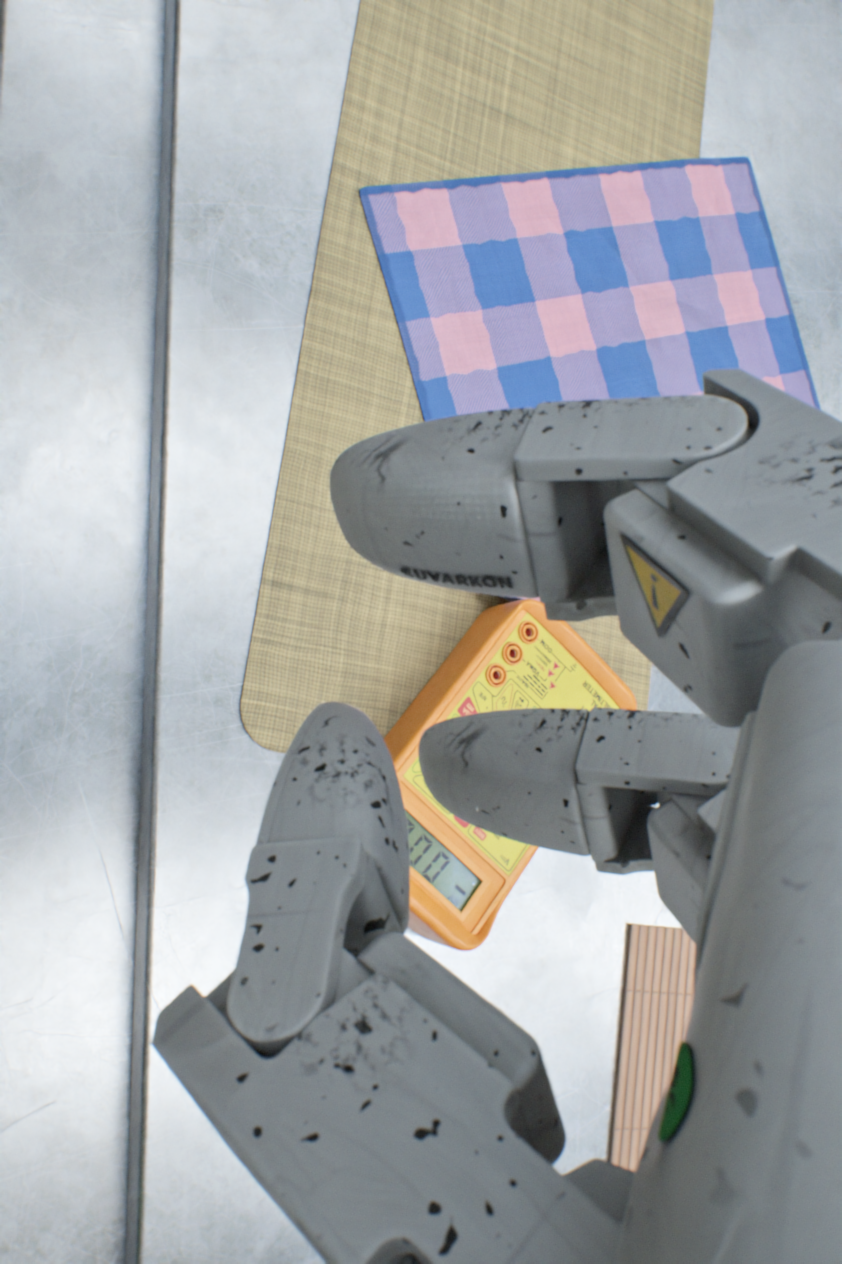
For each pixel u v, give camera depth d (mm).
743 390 128
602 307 534
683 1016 505
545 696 457
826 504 107
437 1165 94
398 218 488
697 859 149
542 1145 108
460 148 510
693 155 576
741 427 122
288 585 445
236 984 113
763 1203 65
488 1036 105
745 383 129
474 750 175
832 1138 65
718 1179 68
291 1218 108
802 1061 68
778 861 77
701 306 565
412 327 485
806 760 82
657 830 155
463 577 142
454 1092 98
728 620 107
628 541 118
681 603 112
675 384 549
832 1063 67
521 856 442
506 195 517
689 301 560
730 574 108
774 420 121
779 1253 64
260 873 124
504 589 141
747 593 106
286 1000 110
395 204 489
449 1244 88
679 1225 69
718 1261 66
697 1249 67
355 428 467
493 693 446
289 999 110
